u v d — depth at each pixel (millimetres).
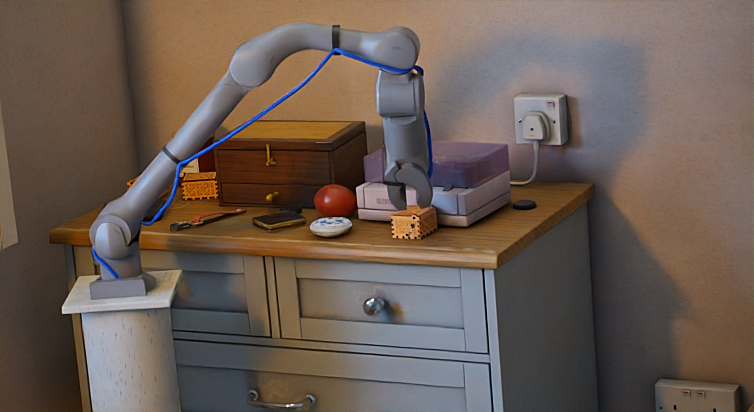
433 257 3486
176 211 3866
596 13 3765
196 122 3367
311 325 3644
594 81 3800
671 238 3817
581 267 3832
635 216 3835
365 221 3698
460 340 3528
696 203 3779
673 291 3843
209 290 3724
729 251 3777
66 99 4026
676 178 3783
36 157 3947
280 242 3612
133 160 4245
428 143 3433
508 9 3834
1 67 3839
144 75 4200
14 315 3907
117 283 3410
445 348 3544
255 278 3667
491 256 3443
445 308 3533
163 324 3451
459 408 3572
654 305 3866
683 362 3872
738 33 3665
